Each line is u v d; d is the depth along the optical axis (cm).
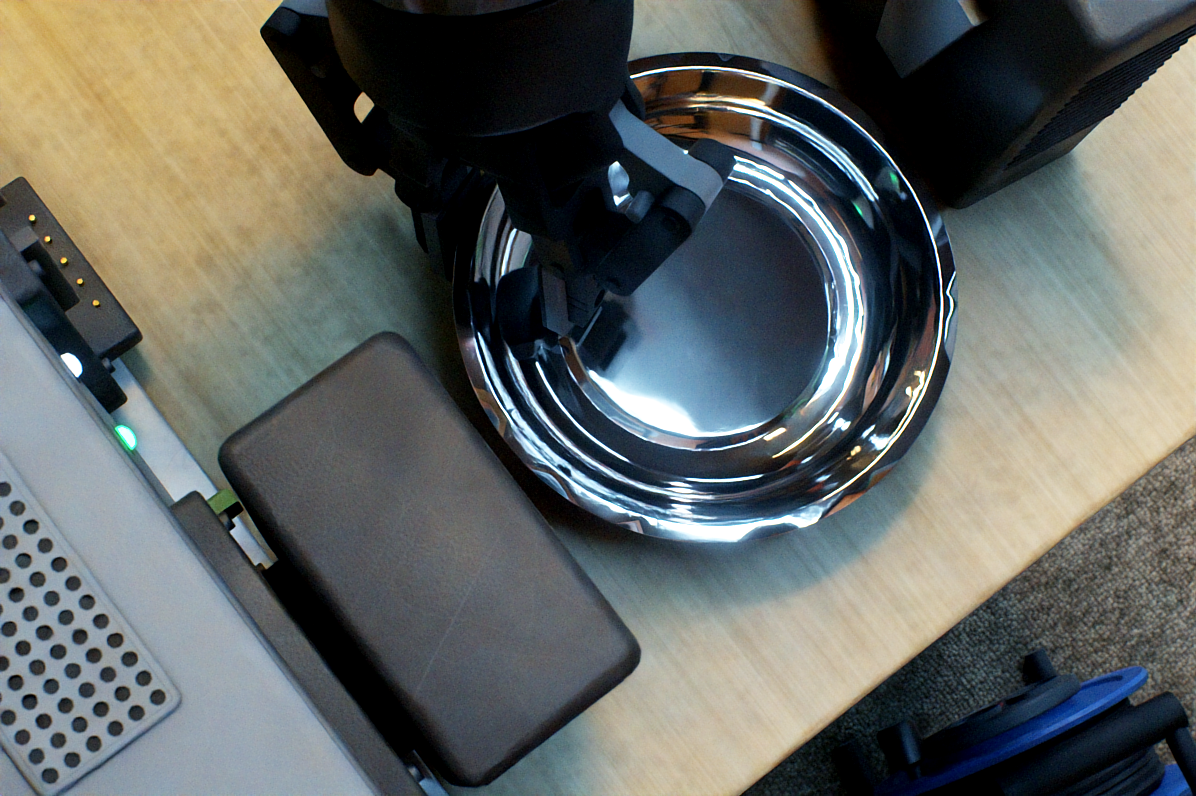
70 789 41.9
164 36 64.0
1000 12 54.6
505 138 52.1
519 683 44.3
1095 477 64.2
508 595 44.6
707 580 62.5
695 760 61.5
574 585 44.8
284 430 44.8
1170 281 65.6
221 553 45.6
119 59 63.8
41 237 60.3
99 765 42.0
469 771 43.9
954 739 135.7
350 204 63.6
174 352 62.3
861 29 64.0
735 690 62.0
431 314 63.2
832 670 62.3
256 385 62.3
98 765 41.9
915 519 63.4
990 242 65.3
